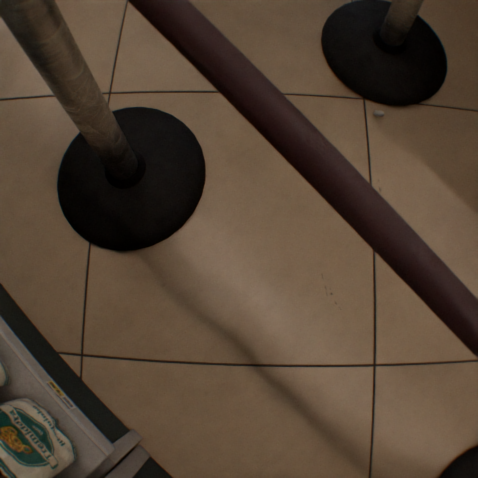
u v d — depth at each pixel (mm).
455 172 979
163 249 947
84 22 1089
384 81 997
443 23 1079
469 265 929
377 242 218
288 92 1027
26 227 962
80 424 622
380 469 836
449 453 837
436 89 1014
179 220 940
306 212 961
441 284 213
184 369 891
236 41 1062
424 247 216
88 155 959
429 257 215
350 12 1047
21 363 643
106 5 1100
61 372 810
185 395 879
